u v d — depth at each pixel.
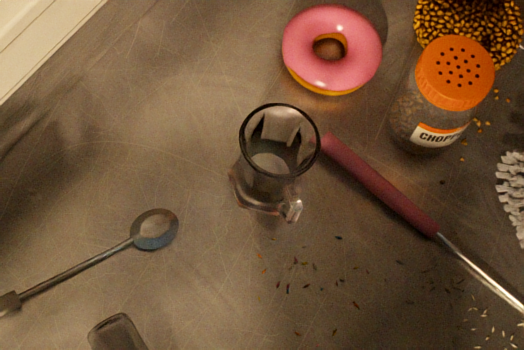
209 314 0.963
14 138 1.015
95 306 0.965
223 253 0.987
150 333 0.956
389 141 1.036
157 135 1.035
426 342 0.956
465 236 0.997
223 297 0.970
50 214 1.000
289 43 1.048
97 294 0.970
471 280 0.980
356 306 0.967
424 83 0.937
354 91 1.057
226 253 0.987
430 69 0.935
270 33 1.083
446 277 0.981
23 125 1.012
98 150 1.027
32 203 1.004
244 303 0.968
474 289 0.976
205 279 0.977
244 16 1.090
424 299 0.972
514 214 1.005
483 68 0.936
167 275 0.978
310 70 1.034
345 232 0.997
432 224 0.985
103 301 0.967
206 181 1.016
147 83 1.058
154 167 1.021
